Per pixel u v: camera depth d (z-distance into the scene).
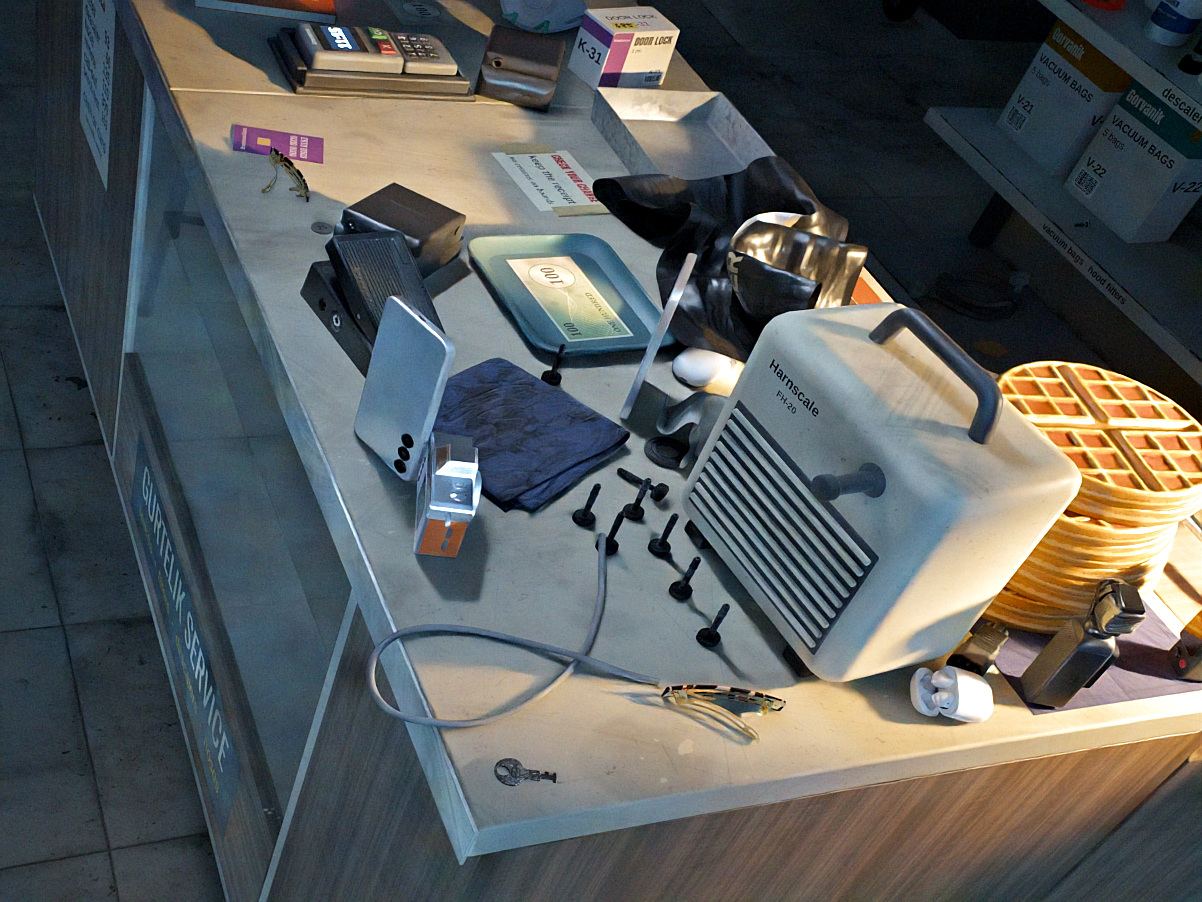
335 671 1.338
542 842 1.026
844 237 1.672
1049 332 3.154
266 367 1.345
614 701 1.091
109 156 2.087
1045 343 3.116
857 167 3.880
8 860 1.884
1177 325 2.577
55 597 2.215
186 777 2.027
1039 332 3.145
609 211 1.620
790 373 1.085
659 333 1.269
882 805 1.174
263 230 1.445
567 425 1.309
